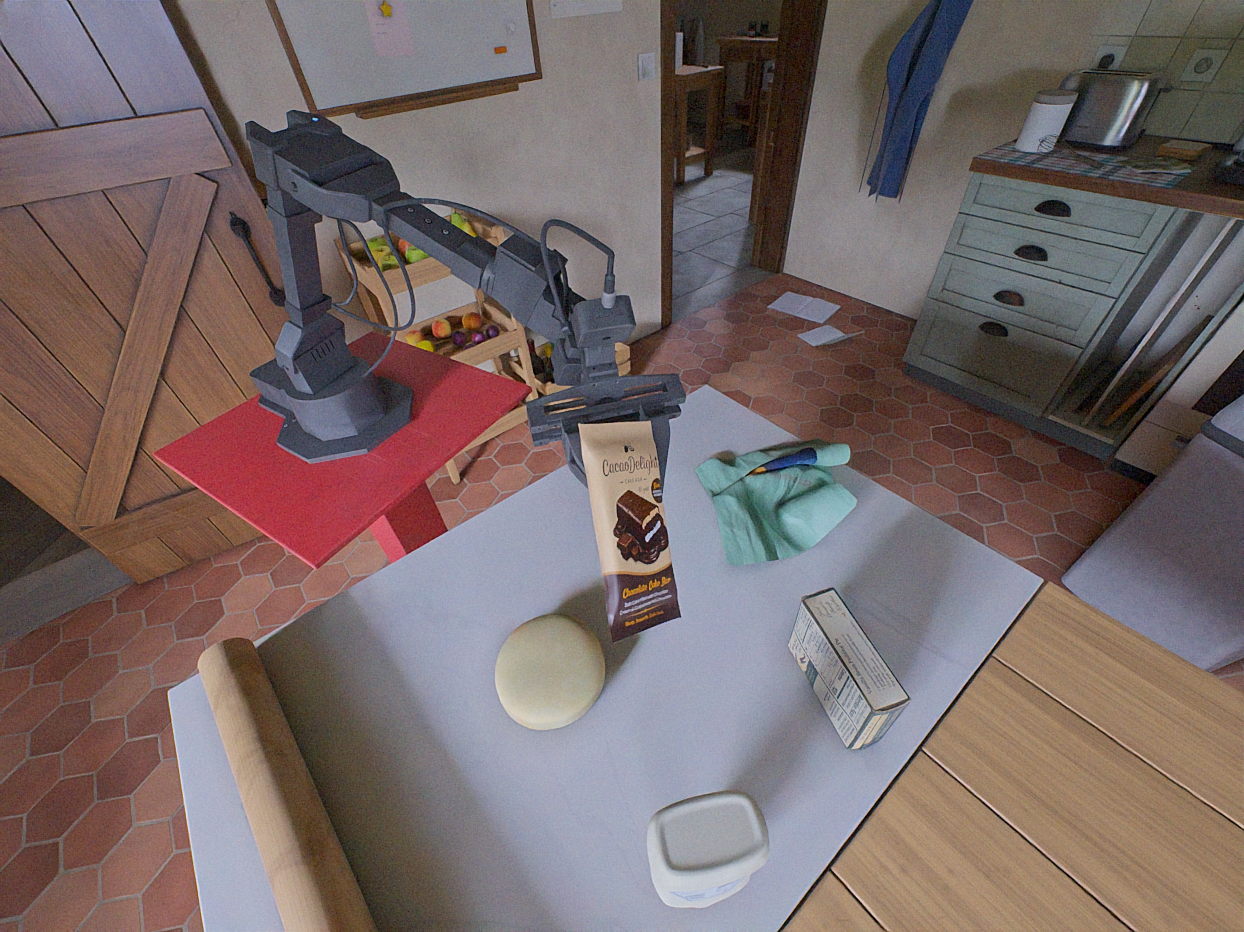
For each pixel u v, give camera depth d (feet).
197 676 1.768
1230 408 3.588
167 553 5.660
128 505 5.173
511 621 1.853
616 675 1.689
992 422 6.885
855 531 2.054
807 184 9.270
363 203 1.673
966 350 6.722
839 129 8.405
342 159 1.709
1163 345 6.548
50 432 4.504
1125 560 4.450
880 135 7.981
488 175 5.941
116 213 3.936
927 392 7.435
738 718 1.571
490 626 1.843
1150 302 6.453
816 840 1.343
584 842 1.368
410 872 1.342
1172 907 1.210
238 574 5.772
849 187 8.721
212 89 4.208
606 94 6.323
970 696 1.578
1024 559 5.337
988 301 6.254
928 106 7.244
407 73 4.938
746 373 8.026
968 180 7.377
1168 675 1.589
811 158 8.990
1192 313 6.210
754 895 1.271
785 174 9.306
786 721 1.557
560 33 5.639
